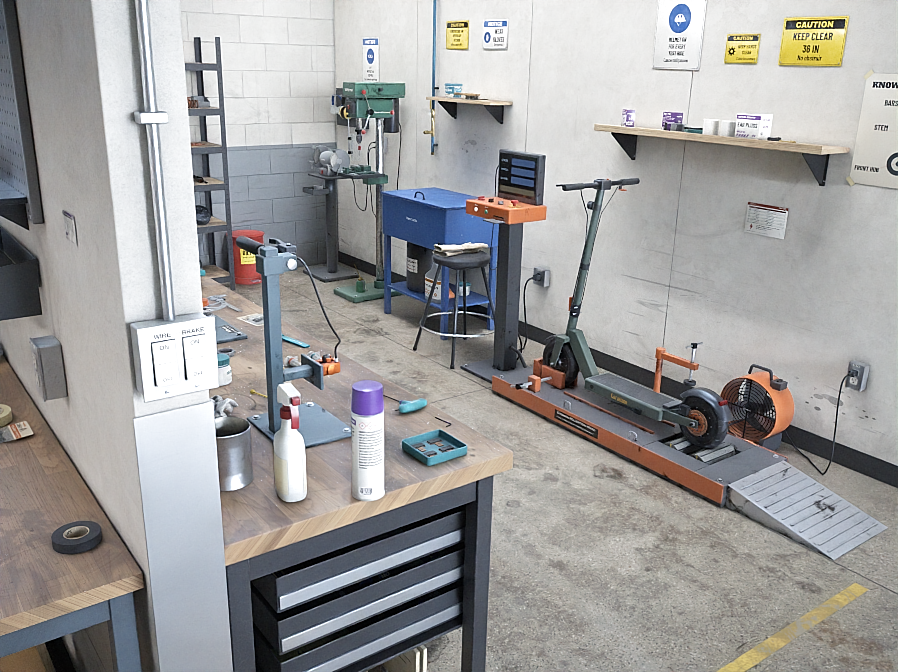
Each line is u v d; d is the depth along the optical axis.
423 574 1.935
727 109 4.001
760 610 2.794
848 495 3.563
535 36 4.966
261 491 1.676
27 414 2.005
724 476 3.490
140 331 1.198
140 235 1.214
